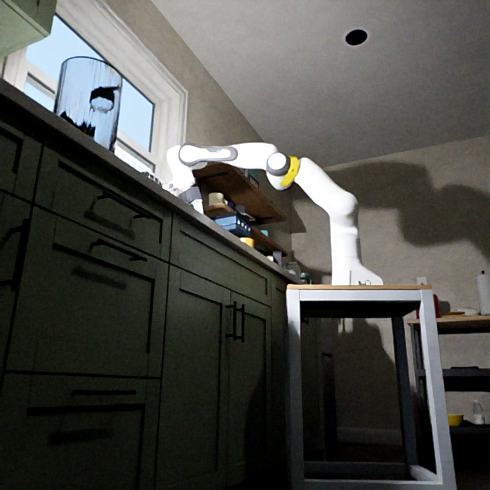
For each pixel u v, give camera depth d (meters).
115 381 0.977
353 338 3.716
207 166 2.560
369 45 2.774
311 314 1.805
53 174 0.890
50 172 0.884
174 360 1.188
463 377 3.177
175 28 2.660
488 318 2.968
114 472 0.952
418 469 1.516
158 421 1.099
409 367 3.471
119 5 2.196
